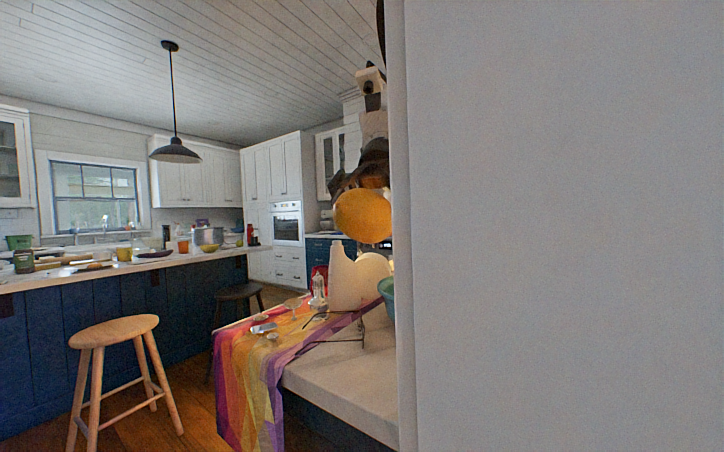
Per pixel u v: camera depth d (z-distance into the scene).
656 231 0.113
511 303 0.147
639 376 0.119
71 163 3.282
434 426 0.179
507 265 0.148
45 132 3.057
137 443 1.305
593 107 0.123
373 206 0.302
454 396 0.170
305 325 0.573
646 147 0.113
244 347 0.505
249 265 4.434
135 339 1.394
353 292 0.659
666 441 0.115
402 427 0.200
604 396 0.126
